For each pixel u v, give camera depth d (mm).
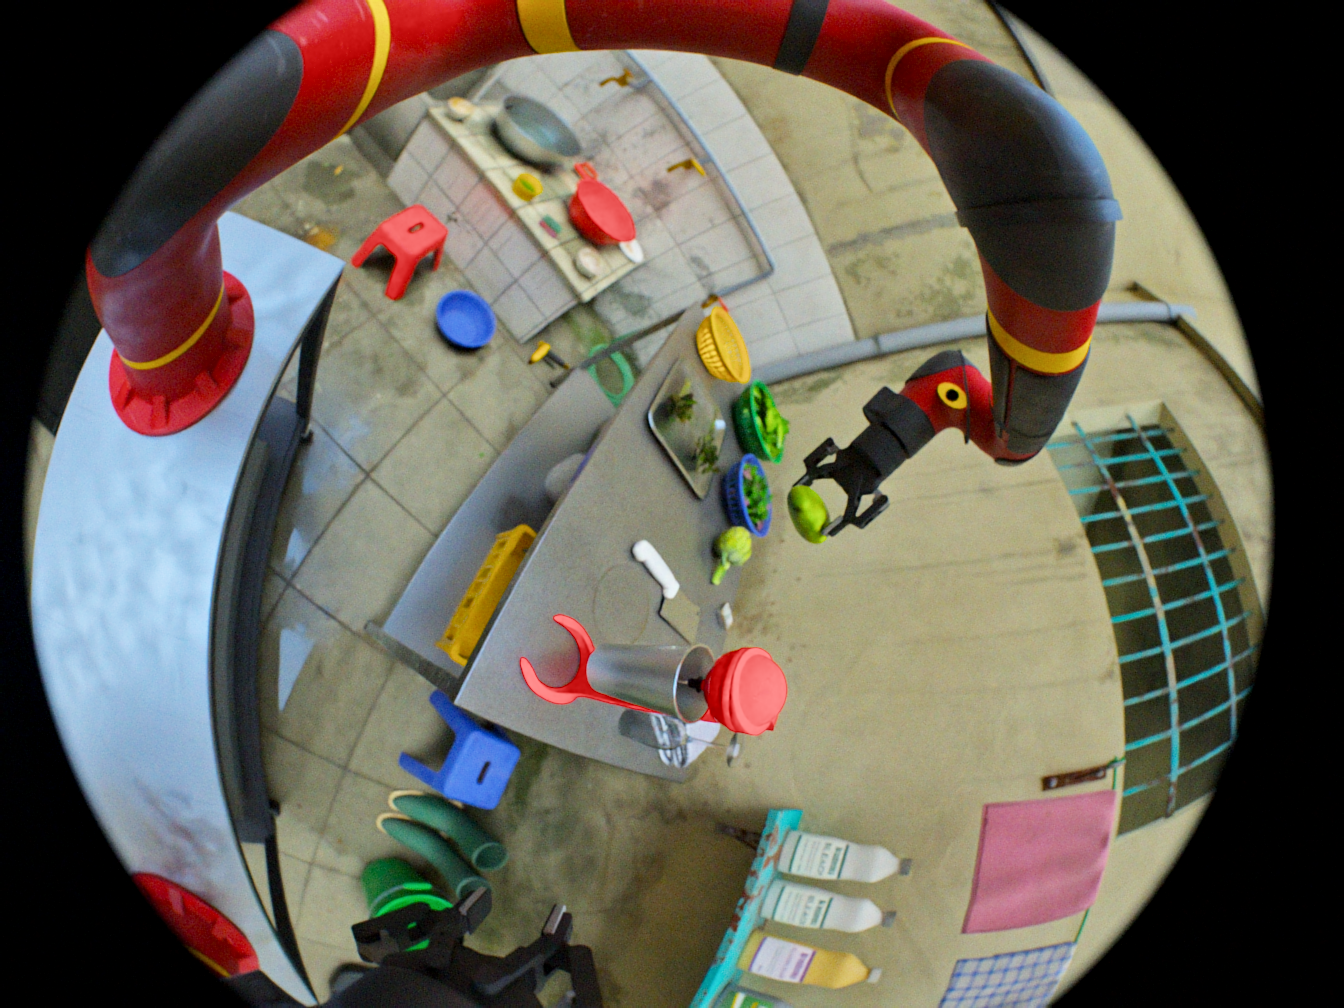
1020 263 87
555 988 403
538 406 1461
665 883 569
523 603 479
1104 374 546
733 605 984
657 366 817
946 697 537
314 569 746
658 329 1165
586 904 589
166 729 96
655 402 755
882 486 964
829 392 1398
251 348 214
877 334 1391
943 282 1050
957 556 698
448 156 748
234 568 402
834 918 316
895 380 1208
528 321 1298
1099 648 336
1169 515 491
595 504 611
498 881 715
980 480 759
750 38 85
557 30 81
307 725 635
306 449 744
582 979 83
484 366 1259
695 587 834
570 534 561
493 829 865
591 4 60
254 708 429
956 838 344
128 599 91
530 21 68
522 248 1041
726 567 888
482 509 1015
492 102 759
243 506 427
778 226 1185
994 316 150
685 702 390
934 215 847
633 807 747
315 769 609
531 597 490
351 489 857
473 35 68
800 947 302
